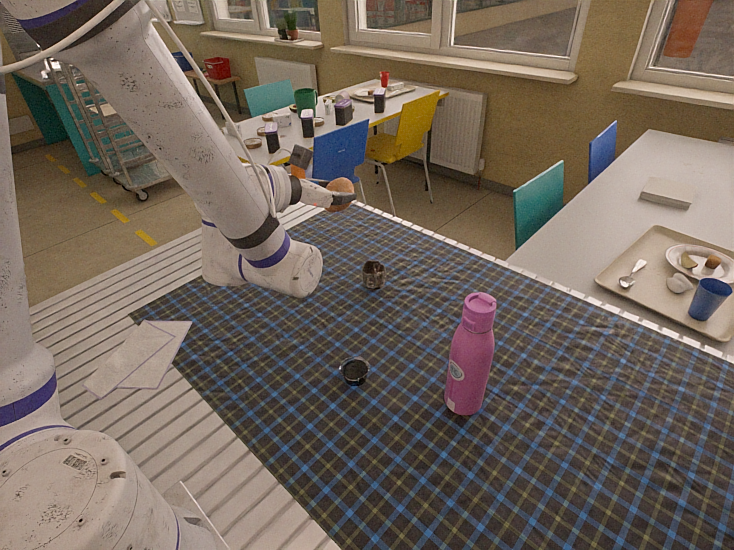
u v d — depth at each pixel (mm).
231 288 1119
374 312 1017
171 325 1013
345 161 2268
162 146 468
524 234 1578
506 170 3076
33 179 3901
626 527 615
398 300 1048
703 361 850
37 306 1099
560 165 1645
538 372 851
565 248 1332
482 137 3081
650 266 1235
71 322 1042
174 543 509
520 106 2770
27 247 2920
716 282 1029
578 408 780
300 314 1025
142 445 764
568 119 2598
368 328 975
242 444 757
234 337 973
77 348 969
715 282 1030
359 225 1344
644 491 655
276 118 2381
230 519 655
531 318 975
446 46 2989
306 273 736
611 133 1968
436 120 3174
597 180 1699
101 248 2857
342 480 696
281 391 846
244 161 2071
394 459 721
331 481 695
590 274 1222
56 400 535
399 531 629
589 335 924
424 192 3274
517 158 2968
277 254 689
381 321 992
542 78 2458
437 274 1123
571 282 1198
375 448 739
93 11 338
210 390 856
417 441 745
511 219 2893
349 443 749
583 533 613
